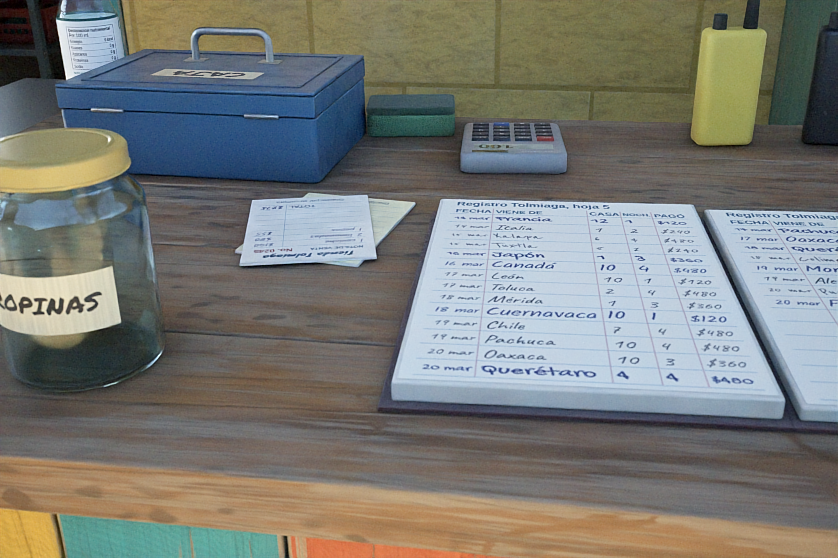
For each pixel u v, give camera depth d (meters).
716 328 0.548
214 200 0.819
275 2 2.229
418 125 0.993
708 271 0.624
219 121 0.849
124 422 0.495
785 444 0.468
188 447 0.473
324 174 0.869
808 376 0.505
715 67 0.915
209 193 0.837
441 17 2.180
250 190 0.843
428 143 0.976
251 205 0.791
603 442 0.471
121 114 0.866
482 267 0.635
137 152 0.878
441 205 0.752
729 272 0.650
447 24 2.184
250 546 0.534
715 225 0.713
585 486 0.439
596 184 0.845
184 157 0.871
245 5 2.243
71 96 0.868
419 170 0.891
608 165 0.897
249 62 0.950
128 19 2.304
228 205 0.807
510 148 0.887
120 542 0.549
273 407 0.506
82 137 0.520
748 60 0.912
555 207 0.743
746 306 0.598
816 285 0.611
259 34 0.935
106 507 0.474
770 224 0.713
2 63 4.066
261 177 0.863
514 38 2.172
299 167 0.852
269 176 0.861
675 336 0.540
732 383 0.491
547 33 2.155
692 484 0.439
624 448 0.466
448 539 0.447
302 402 0.510
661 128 1.016
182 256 0.703
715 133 0.942
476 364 0.513
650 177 0.861
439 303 0.584
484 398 0.496
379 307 0.618
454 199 0.764
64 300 0.496
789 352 0.529
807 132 0.945
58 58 4.496
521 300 0.587
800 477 0.443
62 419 0.498
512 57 2.190
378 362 0.550
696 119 0.947
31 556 0.565
